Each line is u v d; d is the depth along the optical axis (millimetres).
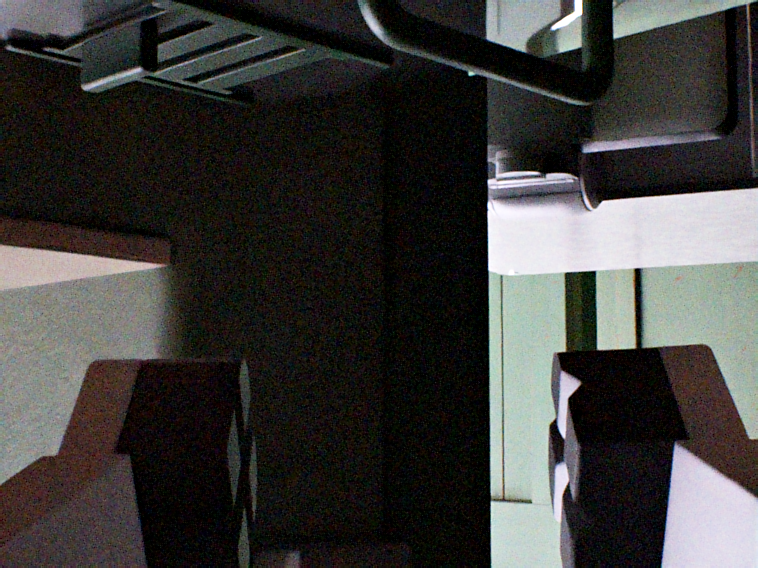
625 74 1066
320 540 613
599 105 1073
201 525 113
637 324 1860
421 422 655
